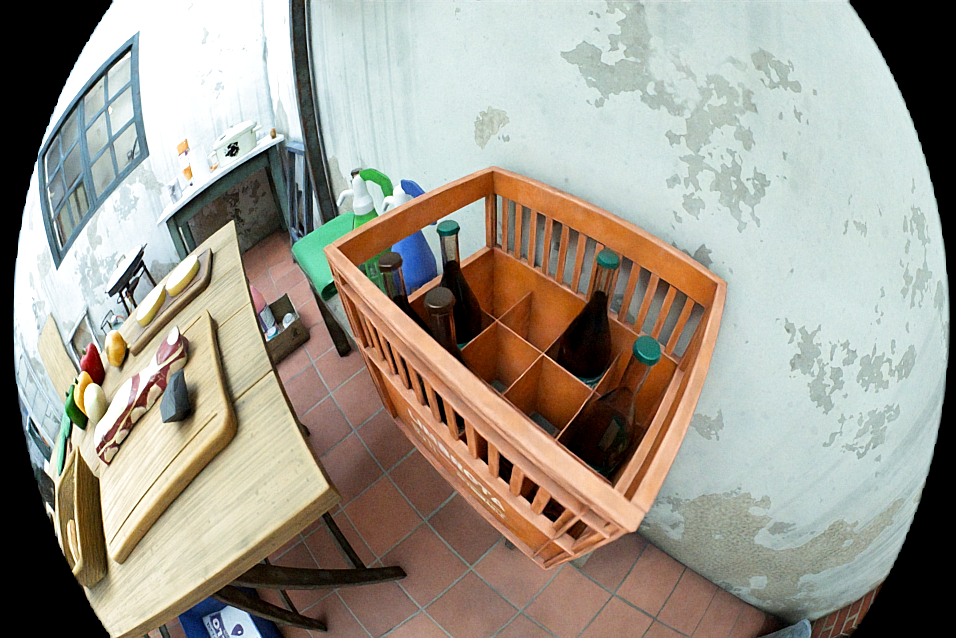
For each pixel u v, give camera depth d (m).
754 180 0.219
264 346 0.303
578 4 0.248
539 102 0.393
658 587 0.601
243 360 0.287
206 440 0.192
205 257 0.437
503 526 0.430
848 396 0.155
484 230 0.640
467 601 0.657
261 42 1.136
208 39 0.745
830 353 0.185
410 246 0.537
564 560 0.279
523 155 0.472
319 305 1.074
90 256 0.563
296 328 1.252
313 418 1.061
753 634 0.282
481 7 0.337
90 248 0.545
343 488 0.887
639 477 0.183
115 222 0.749
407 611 0.623
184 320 0.339
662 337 0.440
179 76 0.729
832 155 0.102
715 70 0.184
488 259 0.595
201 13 0.522
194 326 0.296
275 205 1.944
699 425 0.440
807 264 0.194
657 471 0.168
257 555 0.162
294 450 0.223
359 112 0.754
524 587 0.682
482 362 0.551
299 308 1.478
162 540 0.112
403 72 0.546
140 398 0.182
